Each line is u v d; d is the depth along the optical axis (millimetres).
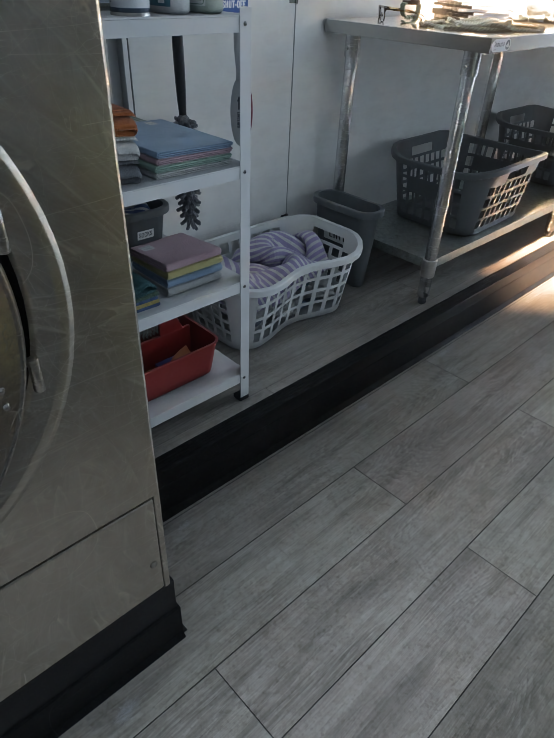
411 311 2008
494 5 1954
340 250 1980
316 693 1089
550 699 1095
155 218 1395
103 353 712
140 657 1101
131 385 768
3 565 754
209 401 1558
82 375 705
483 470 1592
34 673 899
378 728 1043
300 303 1864
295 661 1137
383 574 1307
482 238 2150
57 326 645
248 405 1550
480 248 2487
